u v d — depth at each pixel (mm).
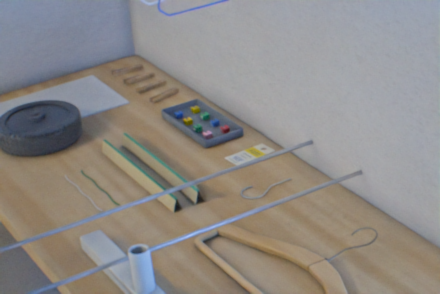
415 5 1735
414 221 1929
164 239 1947
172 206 2030
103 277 1846
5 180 2172
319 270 1814
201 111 2407
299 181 2113
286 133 2219
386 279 1806
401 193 1936
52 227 2000
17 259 2764
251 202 2050
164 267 1866
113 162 2219
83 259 1899
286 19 2080
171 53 2569
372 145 1967
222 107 2428
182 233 1962
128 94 2517
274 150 2229
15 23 2540
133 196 2090
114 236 1963
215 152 2236
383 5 1807
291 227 1964
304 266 1836
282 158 2200
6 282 2768
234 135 2280
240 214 1902
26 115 2326
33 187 2140
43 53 2610
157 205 2055
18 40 2560
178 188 2000
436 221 1873
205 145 2251
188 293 1794
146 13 2621
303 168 2158
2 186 2150
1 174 2196
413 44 1772
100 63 2709
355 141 2010
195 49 2453
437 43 1719
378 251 1882
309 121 2127
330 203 2033
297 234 1942
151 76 2598
